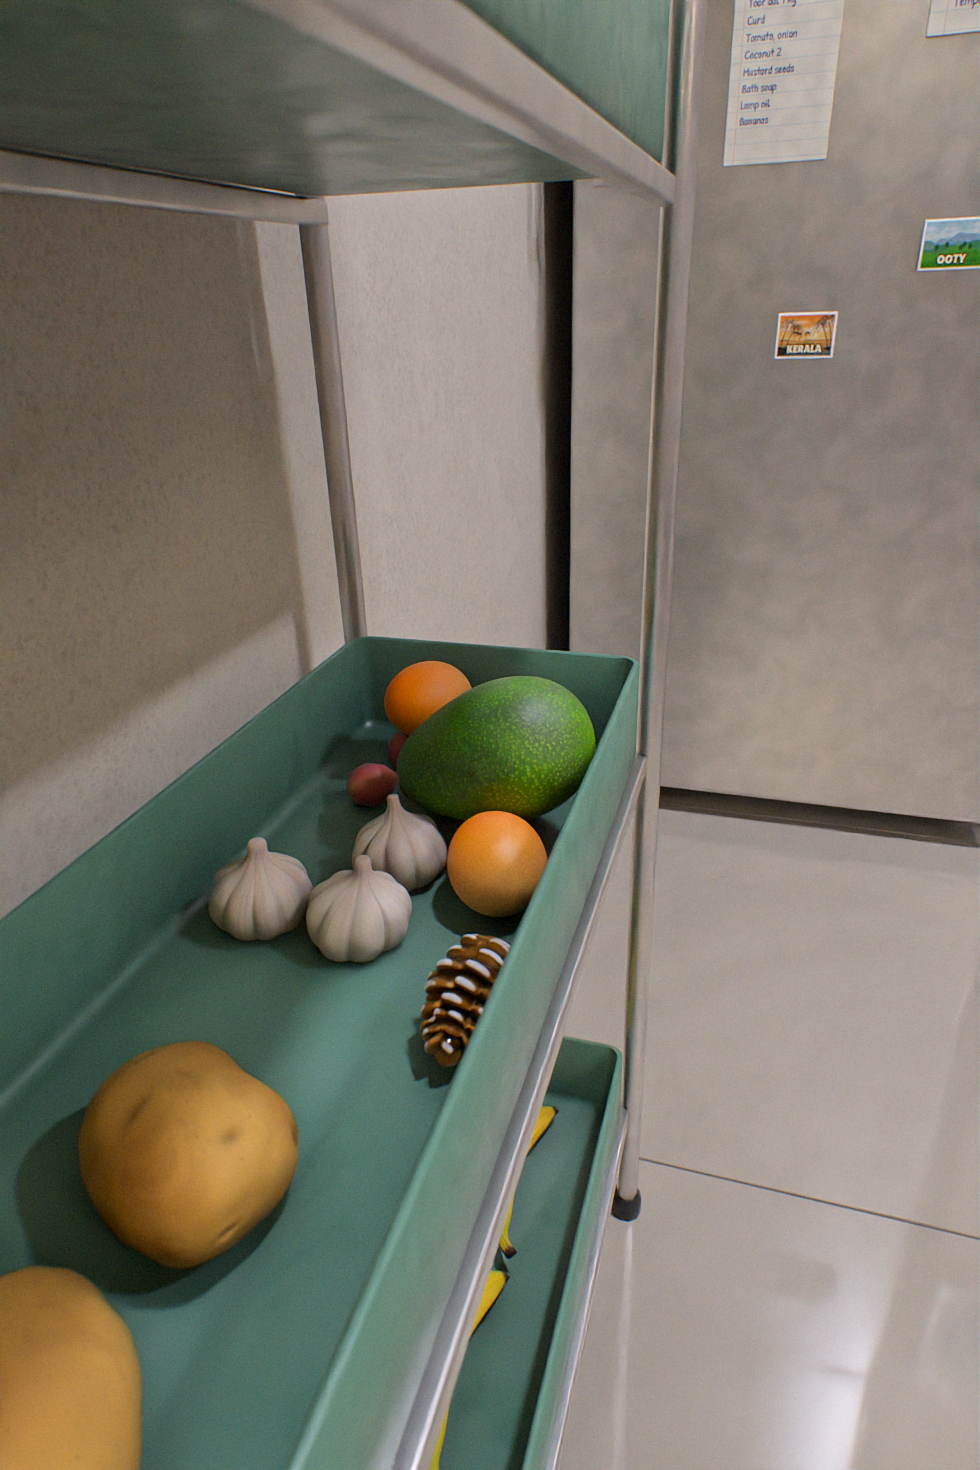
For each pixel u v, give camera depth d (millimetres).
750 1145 790
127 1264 265
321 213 467
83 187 313
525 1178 626
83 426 390
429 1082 322
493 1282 544
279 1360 240
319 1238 270
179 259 439
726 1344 644
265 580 543
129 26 164
